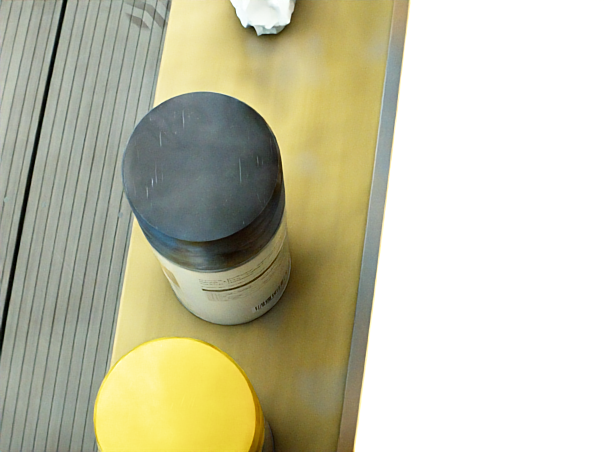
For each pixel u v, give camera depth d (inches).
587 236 13.86
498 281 13.76
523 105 14.19
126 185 20.76
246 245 21.51
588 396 13.49
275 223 22.12
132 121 64.38
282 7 28.58
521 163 14.04
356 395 27.50
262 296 26.26
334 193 28.61
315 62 29.27
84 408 61.30
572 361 13.57
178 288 25.56
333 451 27.40
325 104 29.06
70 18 65.61
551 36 14.36
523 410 13.46
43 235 63.14
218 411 19.93
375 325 13.67
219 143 20.85
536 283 13.76
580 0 14.46
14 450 60.85
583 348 13.60
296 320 28.01
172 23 29.50
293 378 27.74
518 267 13.79
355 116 28.99
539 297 13.72
